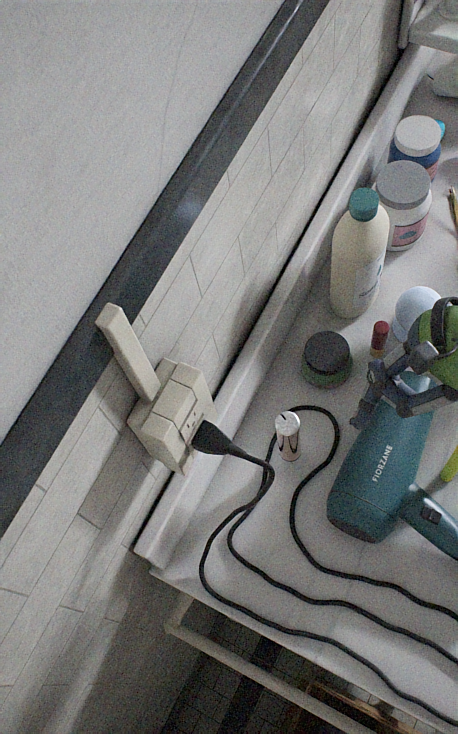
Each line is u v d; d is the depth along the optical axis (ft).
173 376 2.052
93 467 1.962
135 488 2.348
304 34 2.062
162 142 1.658
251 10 1.809
